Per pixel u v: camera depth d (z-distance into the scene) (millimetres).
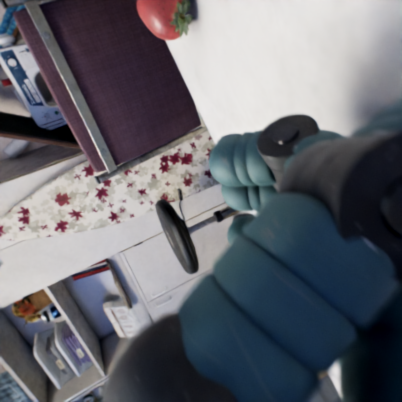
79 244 1872
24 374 2188
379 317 50
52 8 746
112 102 848
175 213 1396
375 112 107
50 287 2024
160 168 1752
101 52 811
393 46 94
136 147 906
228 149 90
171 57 903
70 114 804
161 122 928
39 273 1850
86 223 1749
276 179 87
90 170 1647
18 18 721
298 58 127
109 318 2427
